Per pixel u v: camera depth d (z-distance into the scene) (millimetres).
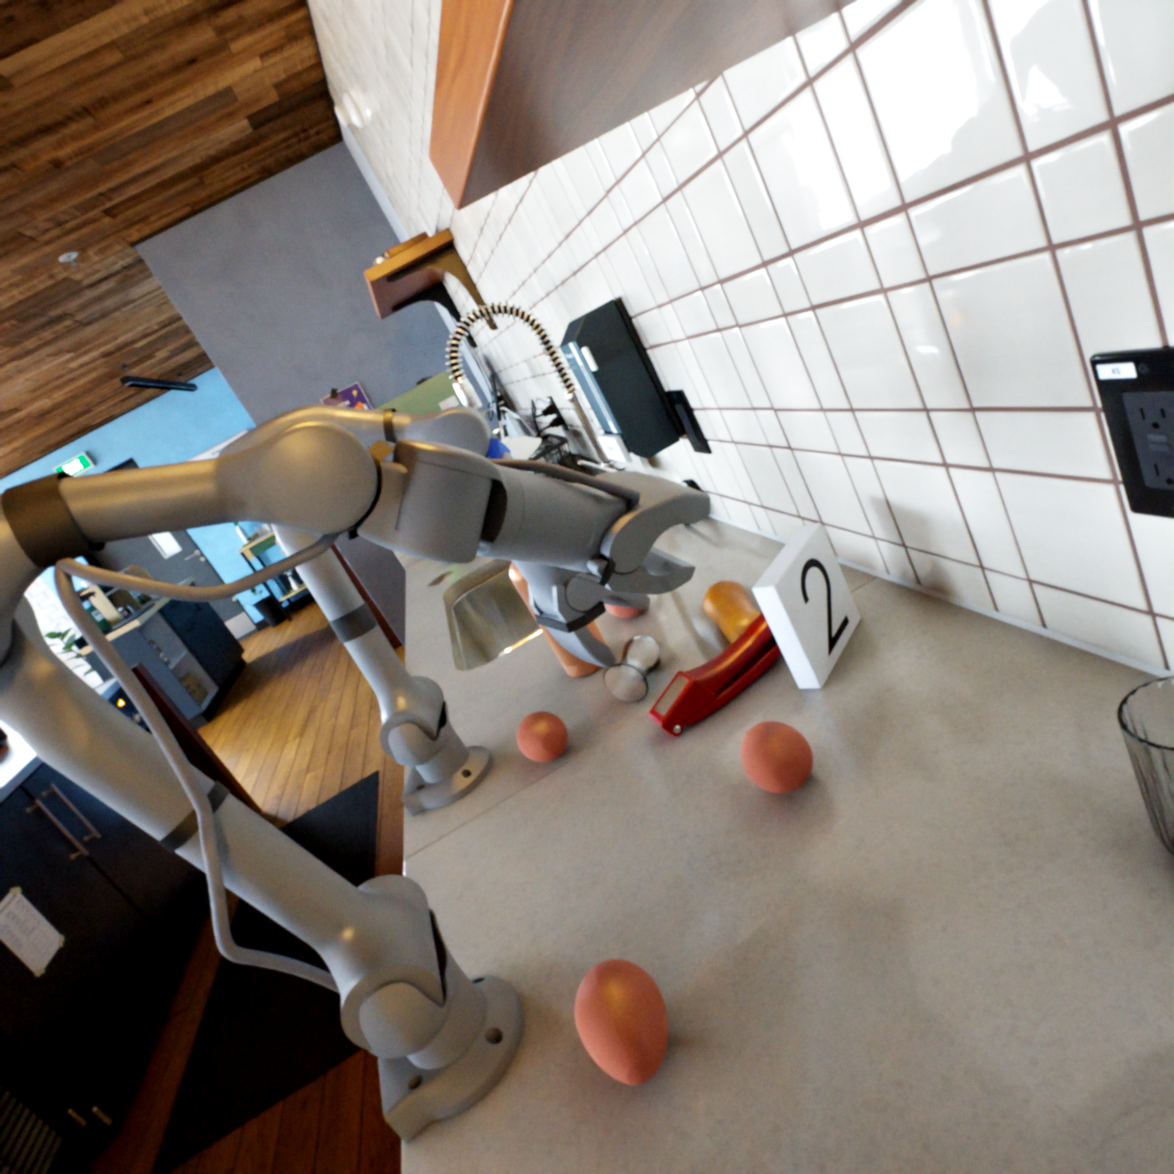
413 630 1661
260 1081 1880
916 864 509
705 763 723
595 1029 456
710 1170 402
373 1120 1614
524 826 776
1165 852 436
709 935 540
